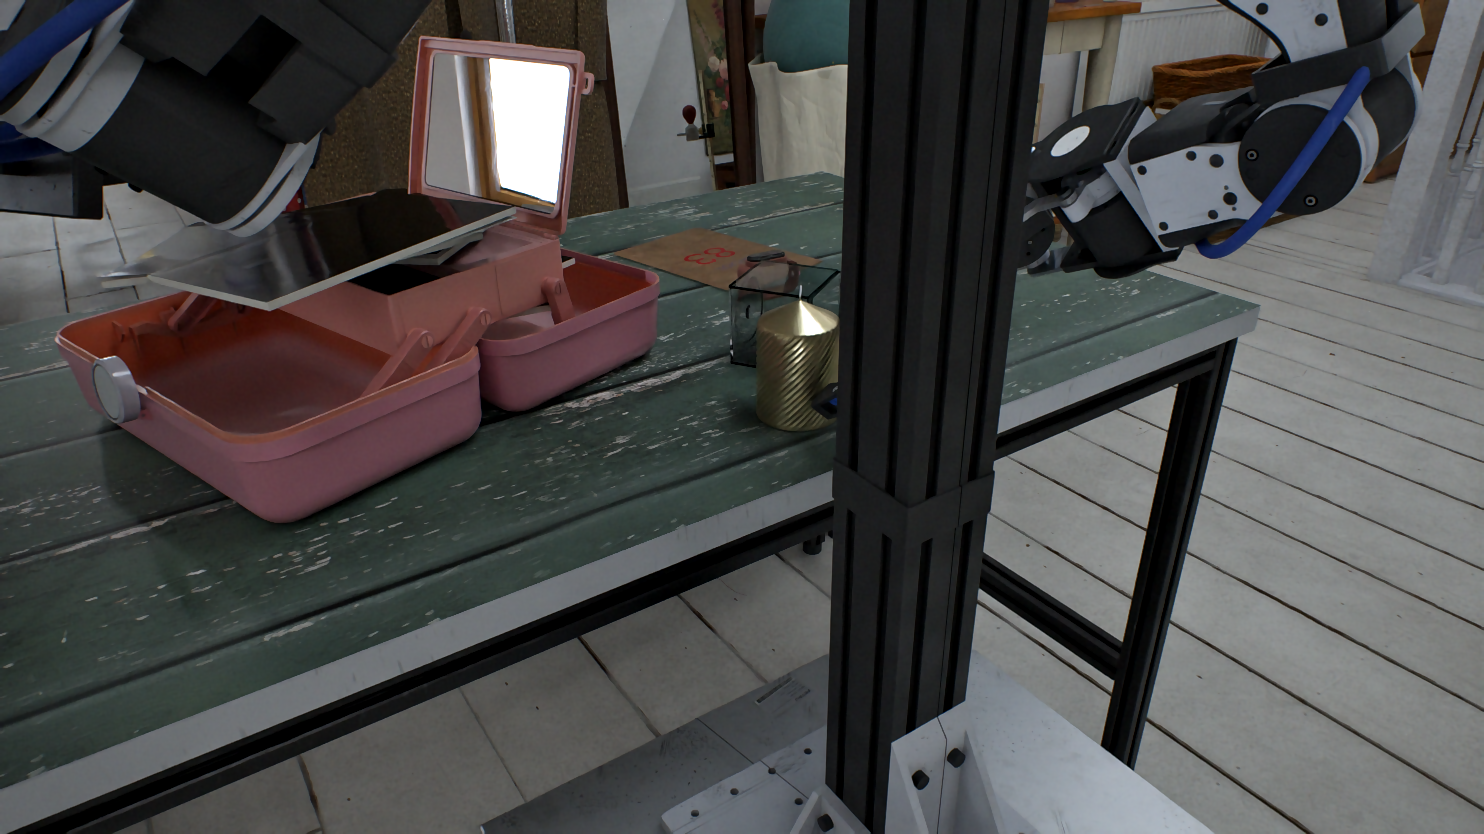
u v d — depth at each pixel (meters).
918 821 0.566
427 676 0.602
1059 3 2.807
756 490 0.694
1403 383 2.411
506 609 0.596
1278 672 1.517
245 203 0.335
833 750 0.628
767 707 0.823
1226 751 1.378
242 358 0.901
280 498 0.638
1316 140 0.453
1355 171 0.460
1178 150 0.523
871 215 0.451
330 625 0.569
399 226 0.717
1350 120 0.456
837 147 1.604
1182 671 1.523
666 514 0.668
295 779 1.361
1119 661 1.231
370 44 0.306
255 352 0.911
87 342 0.804
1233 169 0.505
